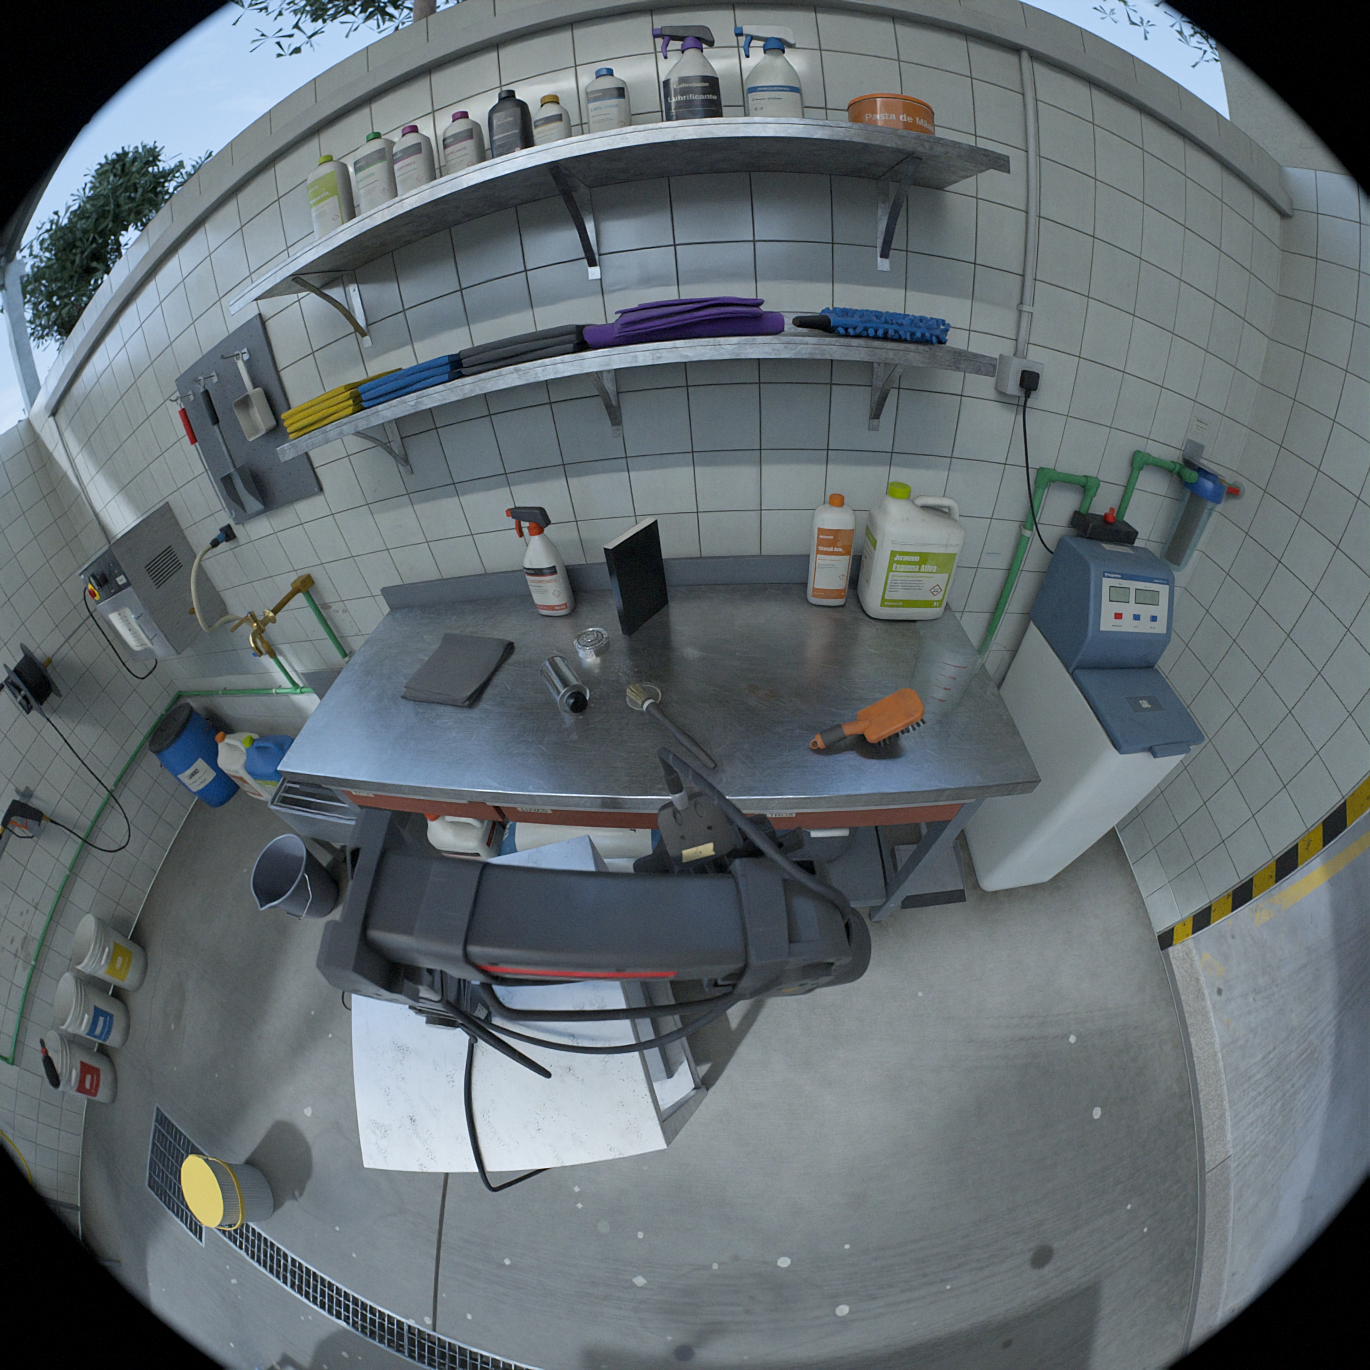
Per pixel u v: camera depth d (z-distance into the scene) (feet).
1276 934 2.538
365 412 2.016
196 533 3.328
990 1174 2.144
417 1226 1.923
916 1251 1.744
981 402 2.570
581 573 3.511
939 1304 1.219
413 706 2.812
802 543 3.563
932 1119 2.705
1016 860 3.702
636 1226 2.230
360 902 0.538
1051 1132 2.253
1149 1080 2.207
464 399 2.755
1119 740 2.401
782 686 2.697
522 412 2.858
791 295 2.243
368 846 0.604
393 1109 1.148
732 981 0.764
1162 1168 1.387
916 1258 1.686
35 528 2.003
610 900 0.685
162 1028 2.605
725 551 3.660
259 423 2.537
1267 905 2.877
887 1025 3.460
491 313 2.317
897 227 1.810
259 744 5.050
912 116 0.964
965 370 1.791
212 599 3.876
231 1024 3.058
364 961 0.509
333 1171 2.134
